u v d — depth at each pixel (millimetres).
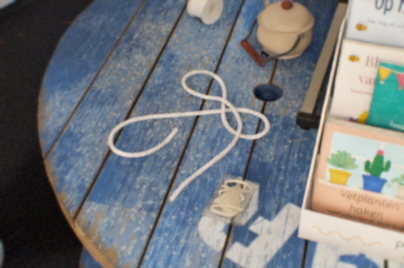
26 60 3004
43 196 2344
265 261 1179
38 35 3167
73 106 1528
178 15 1839
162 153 1402
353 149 1136
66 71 1636
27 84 2862
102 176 1350
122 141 1433
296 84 1587
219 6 1792
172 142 1429
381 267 1167
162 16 1836
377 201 1165
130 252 1198
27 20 3274
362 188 1163
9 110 2723
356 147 1133
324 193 1193
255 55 1649
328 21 1809
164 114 1490
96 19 1827
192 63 1660
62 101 1543
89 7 1878
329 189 1186
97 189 1322
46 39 3139
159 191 1316
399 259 1168
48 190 2367
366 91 1141
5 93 2813
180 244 1211
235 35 1759
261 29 1645
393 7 1099
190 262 1179
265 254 1191
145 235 1228
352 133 1124
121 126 1464
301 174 1349
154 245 1210
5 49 3075
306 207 1228
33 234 2209
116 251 1200
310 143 1423
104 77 1615
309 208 1252
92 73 1629
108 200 1298
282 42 1615
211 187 1323
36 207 2304
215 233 1231
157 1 1901
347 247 1194
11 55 3036
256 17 1829
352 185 1167
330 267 1168
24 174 2431
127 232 1234
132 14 1846
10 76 2909
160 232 1234
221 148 1413
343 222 1154
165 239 1220
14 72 2932
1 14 3298
